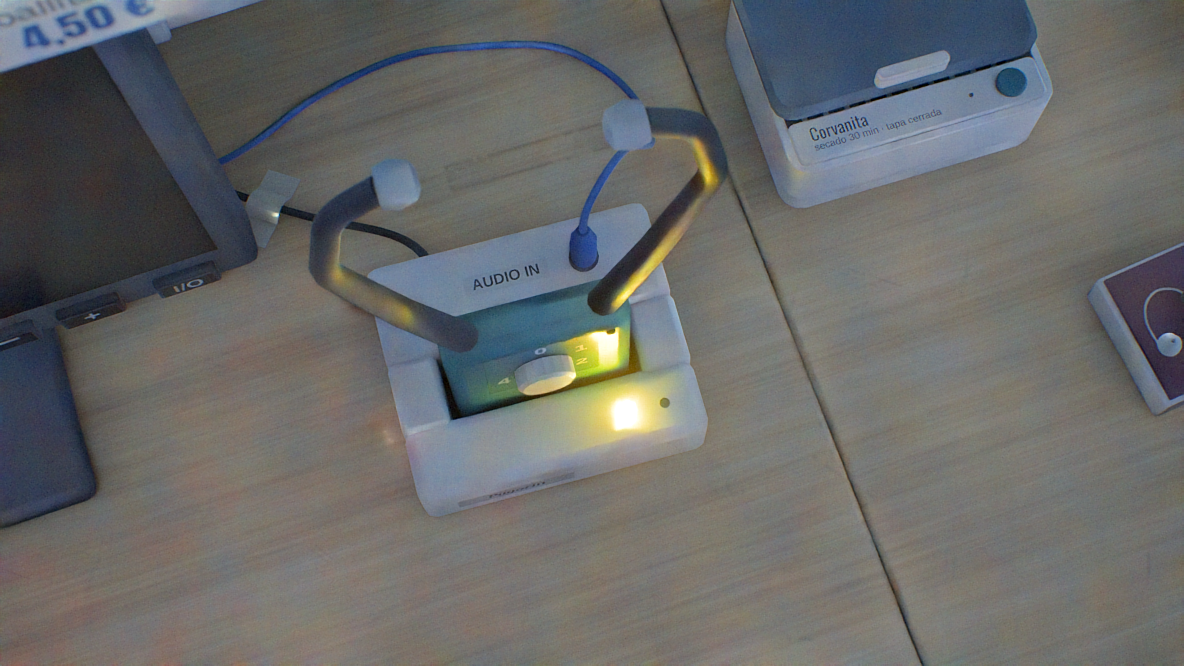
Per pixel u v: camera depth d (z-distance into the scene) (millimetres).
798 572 737
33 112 542
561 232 742
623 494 749
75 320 696
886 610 732
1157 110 795
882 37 748
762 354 766
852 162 742
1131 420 753
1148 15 809
